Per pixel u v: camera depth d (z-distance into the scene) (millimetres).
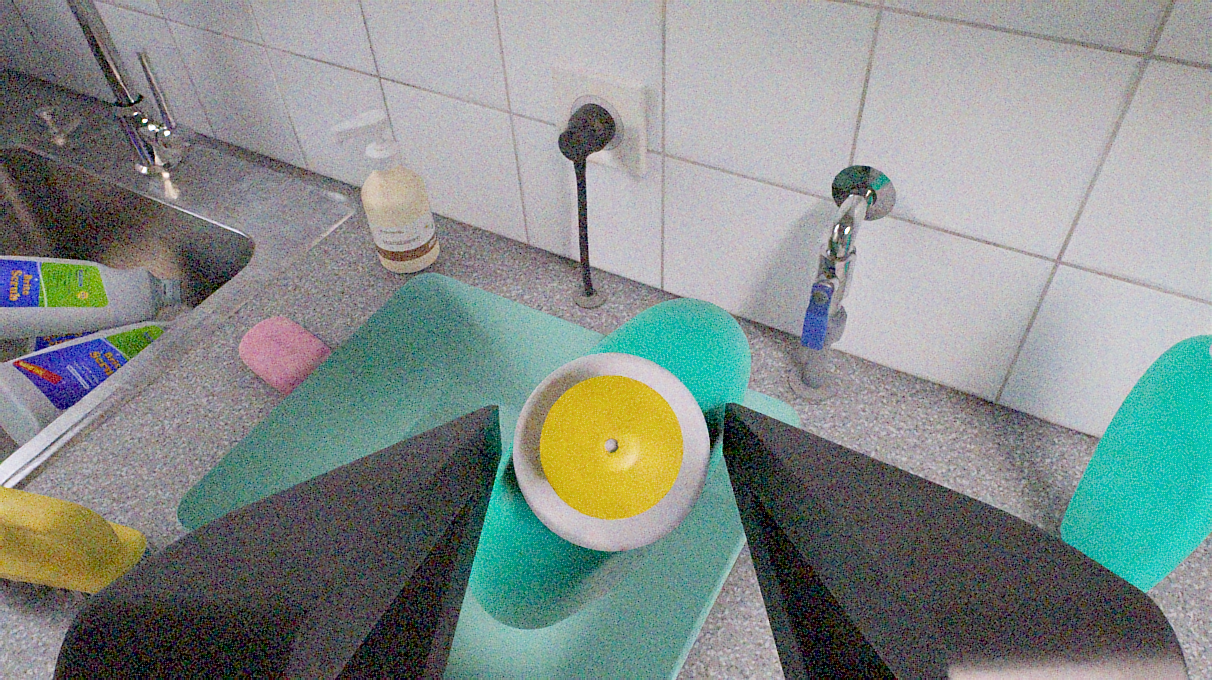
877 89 567
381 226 798
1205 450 450
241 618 72
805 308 726
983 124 547
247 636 70
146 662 69
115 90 918
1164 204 522
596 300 795
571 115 708
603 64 667
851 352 733
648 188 728
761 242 703
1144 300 569
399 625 113
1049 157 539
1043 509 622
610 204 763
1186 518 475
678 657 555
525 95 730
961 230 604
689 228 734
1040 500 627
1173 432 468
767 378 723
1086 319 599
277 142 967
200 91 979
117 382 754
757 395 570
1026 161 548
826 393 703
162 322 959
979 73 527
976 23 509
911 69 547
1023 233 581
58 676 69
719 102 636
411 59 771
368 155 763
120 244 1066
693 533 619
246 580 77
